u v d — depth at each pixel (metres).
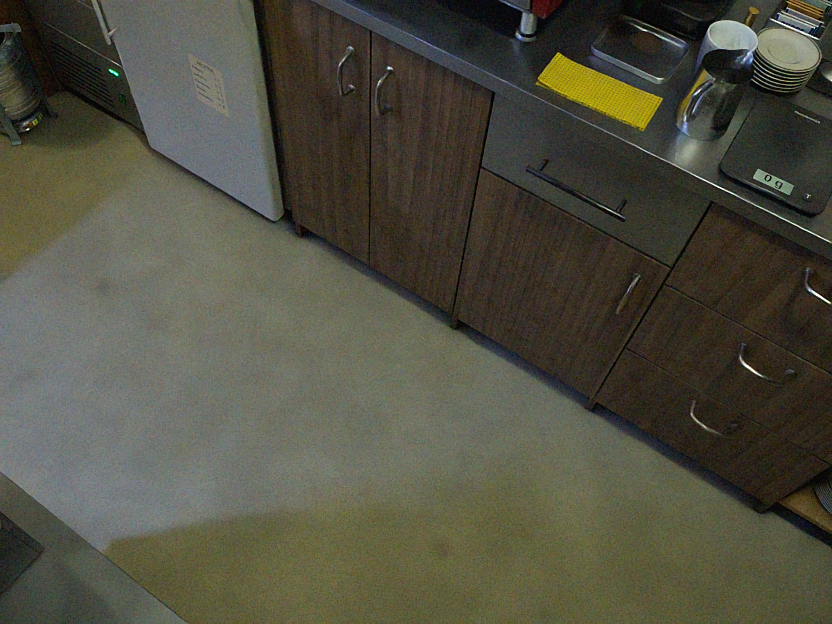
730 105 1.181
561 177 1.386
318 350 2.011
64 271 2.095
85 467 1.807
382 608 1.678
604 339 1.666
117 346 1.983
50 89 2.423
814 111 1.291
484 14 1.377
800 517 1.843
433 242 1.784
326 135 1.725
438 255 1.812
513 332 1.864
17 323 2.001
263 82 1.766
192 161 2.196
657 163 1.222
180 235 2.183
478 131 1.426
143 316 2.035
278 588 1.688
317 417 1.910
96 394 1.908
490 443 1.900
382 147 1.635
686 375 1.589
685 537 1.802
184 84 1.911
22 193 2.230
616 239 1.423
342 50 1.485
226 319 2.045
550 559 1.756
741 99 1.297
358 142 1.672
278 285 2.112
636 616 1.701
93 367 1.947
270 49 1.616
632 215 1.351
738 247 1.263
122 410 1.889
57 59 2.308
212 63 1.769
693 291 1.399
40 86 2.314
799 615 1.722
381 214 1.828
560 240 1.513
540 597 1.710
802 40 1.296
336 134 1.699
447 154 1.526
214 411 1.902
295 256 2.167
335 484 1.821
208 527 1.750
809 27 1.336
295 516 1.775
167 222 2.205
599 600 1.714
